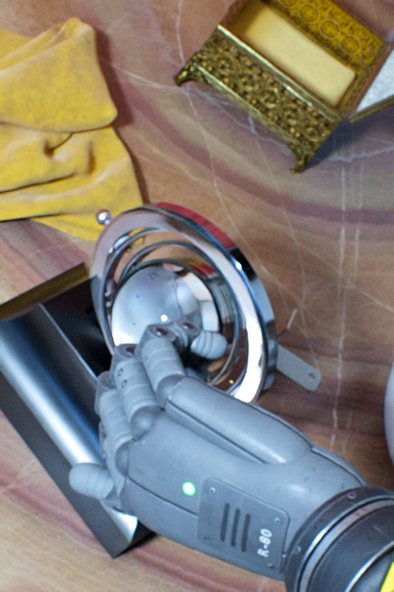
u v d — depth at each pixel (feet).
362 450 3.845
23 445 3.379
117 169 3.818
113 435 2.168
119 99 4.048
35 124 3.734
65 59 3.821
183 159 4.050
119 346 2.223
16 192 3.704
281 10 4.385
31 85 3.709
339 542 1.903
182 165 4.037
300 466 1.987
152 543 3.413
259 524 2.004
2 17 3.995
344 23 4.677
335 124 4.061
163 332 2.164
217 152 4.124
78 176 3.786
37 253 3.662
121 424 2.174
